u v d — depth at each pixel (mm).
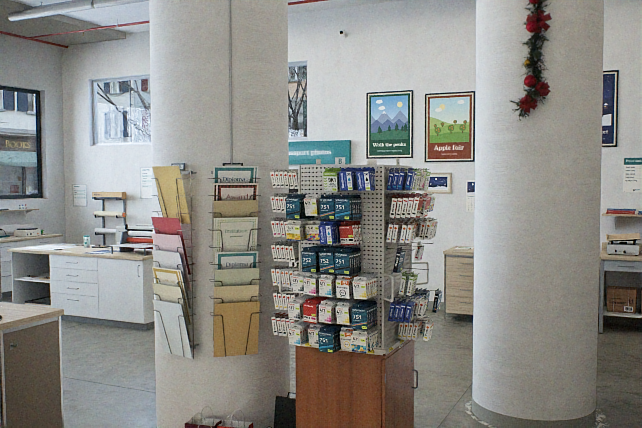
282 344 4364
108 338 7536
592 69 4605
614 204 8119
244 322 4036
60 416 4387
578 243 4624
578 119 4568
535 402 4674
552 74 4529
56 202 11724
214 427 3904
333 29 9552
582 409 4726
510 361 4738
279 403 4241
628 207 8055
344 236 3594
